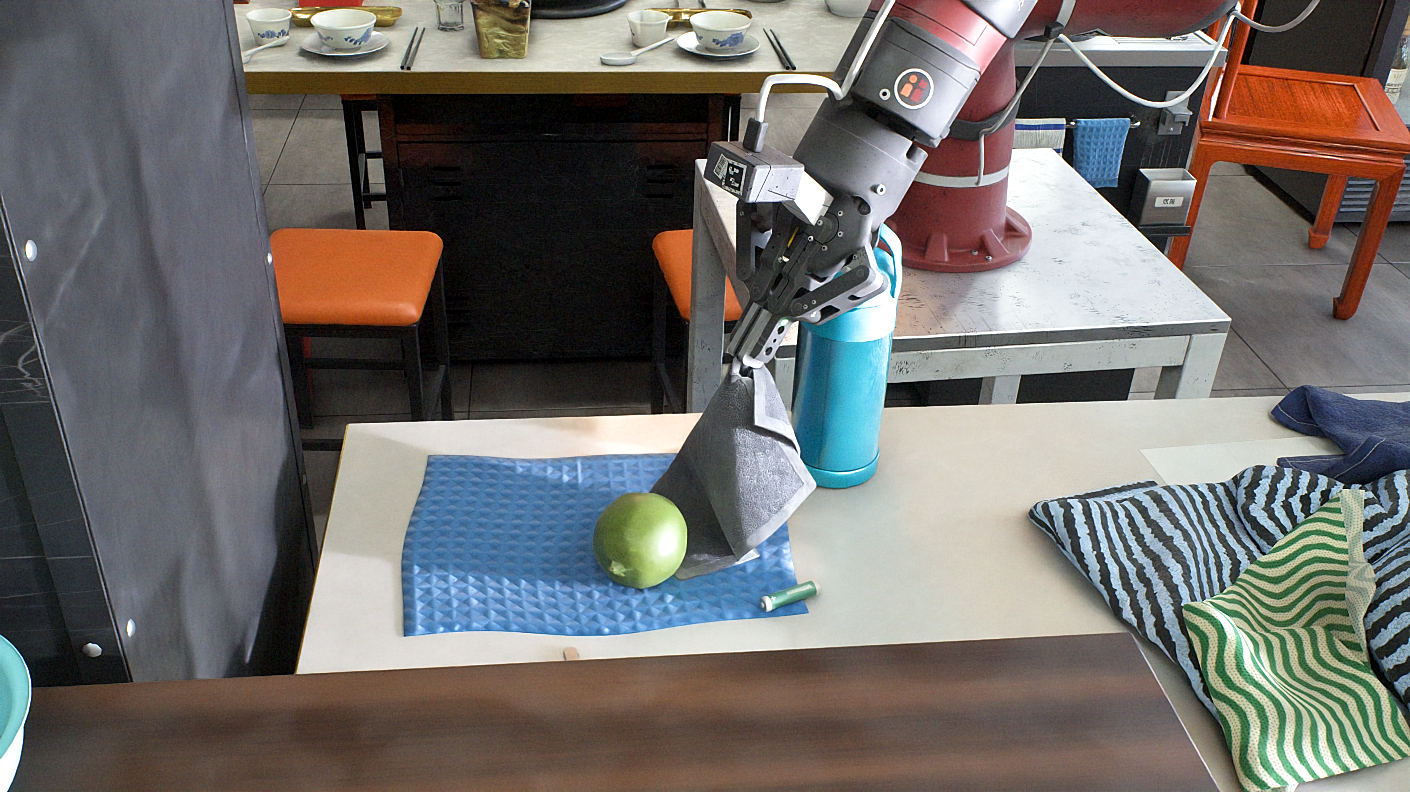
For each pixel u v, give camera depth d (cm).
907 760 54.6
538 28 245.7
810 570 91.3
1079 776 54.2
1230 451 105.9
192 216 72.3
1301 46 367.8
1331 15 353.4
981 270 137.9
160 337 65.7
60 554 55.3
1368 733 78.3
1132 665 59.9
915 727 56.2
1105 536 91.8
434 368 256.6
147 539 62.7
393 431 103.9
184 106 71.3
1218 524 95.2
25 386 50.9
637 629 85.4
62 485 53.5
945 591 89.9
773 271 84.5
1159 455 105.0
